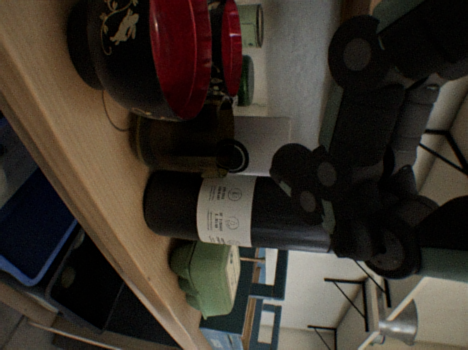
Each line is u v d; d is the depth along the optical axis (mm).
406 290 788
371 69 78
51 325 962
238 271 467
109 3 141
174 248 378
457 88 556
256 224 269
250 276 585
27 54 147
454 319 1305
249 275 587
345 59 83
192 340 489
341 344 1447
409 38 66
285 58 600
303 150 144
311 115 685
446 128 625
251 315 846
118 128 243
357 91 83
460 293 1121
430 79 91
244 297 554
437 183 667
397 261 94
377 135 88
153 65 147
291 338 1720
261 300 1020
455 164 589
